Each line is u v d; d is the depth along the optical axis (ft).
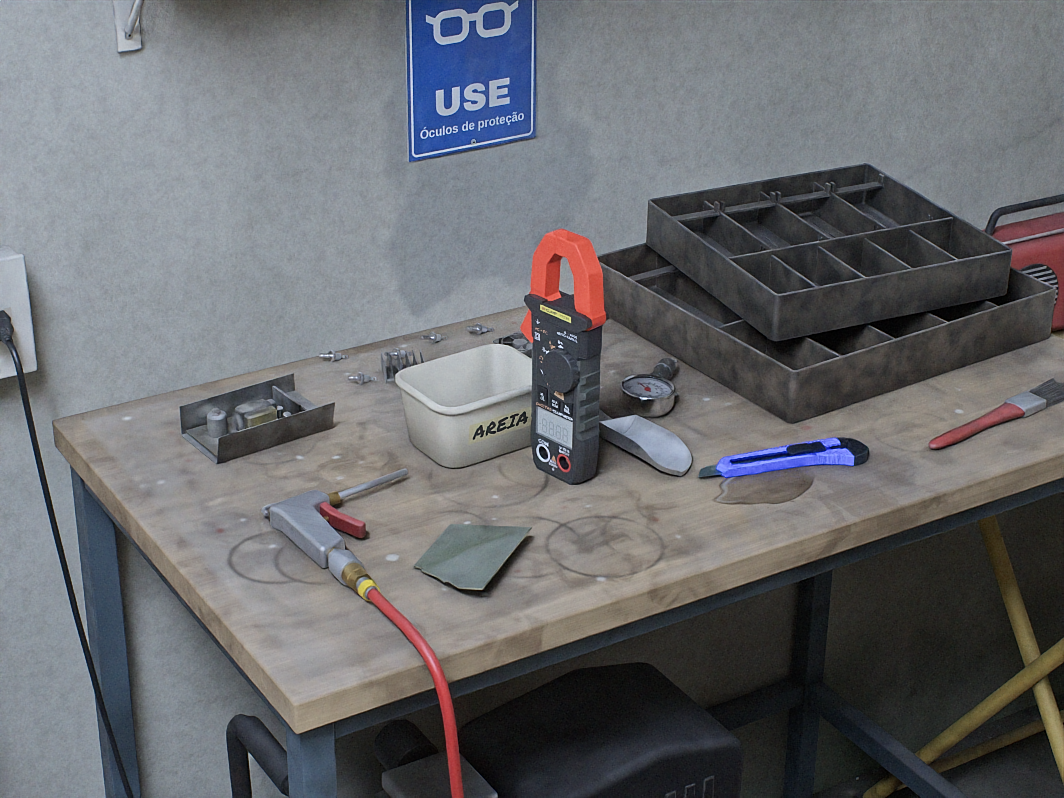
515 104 6.937
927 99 7.951
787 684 8.754
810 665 8.703
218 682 7.260
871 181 7.588
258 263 6.667
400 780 6.655
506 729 6.920
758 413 6.561
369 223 6.831
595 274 5.817
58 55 6.030
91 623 6.759
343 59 6.534
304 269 6.768
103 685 6.831
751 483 6.151
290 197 6.632
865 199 7.647
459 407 6.077
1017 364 6.898
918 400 6.653
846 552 6.085
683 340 6.854
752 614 8.598
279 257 6.700
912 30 7.768
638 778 6.712
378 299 6.971
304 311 6.833
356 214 6.790
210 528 5.888
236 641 5.402
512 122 6.960
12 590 6.668
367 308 6.962
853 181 7.596
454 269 7.088
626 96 7.182
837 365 6.503
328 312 6.885
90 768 7.115
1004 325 6.907
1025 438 6.424
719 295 6.878
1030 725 9.349
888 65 7.774
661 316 6.926
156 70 6.212
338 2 6.445
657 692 7.105
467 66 6.777
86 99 6.131
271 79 6.428
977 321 6.817
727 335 6.641
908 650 9.244
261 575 5.663
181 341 6.631
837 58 7.626
